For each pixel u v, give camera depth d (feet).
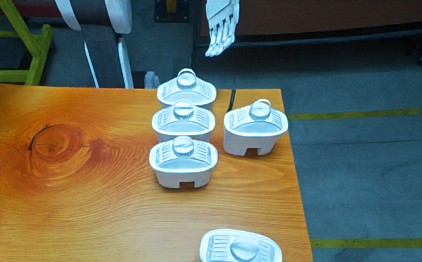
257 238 1.493
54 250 1.772
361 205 4.595
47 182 2.009
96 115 2.306
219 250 1.415
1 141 2.183
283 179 1.998
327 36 6.596
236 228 1.827
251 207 1.897
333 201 4.636
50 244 1.790
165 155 1.688
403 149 5.095
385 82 5.871
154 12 7.084
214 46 2.001
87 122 2.271
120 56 2.595
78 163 2.083
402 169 4.901
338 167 4.948
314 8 4.488
